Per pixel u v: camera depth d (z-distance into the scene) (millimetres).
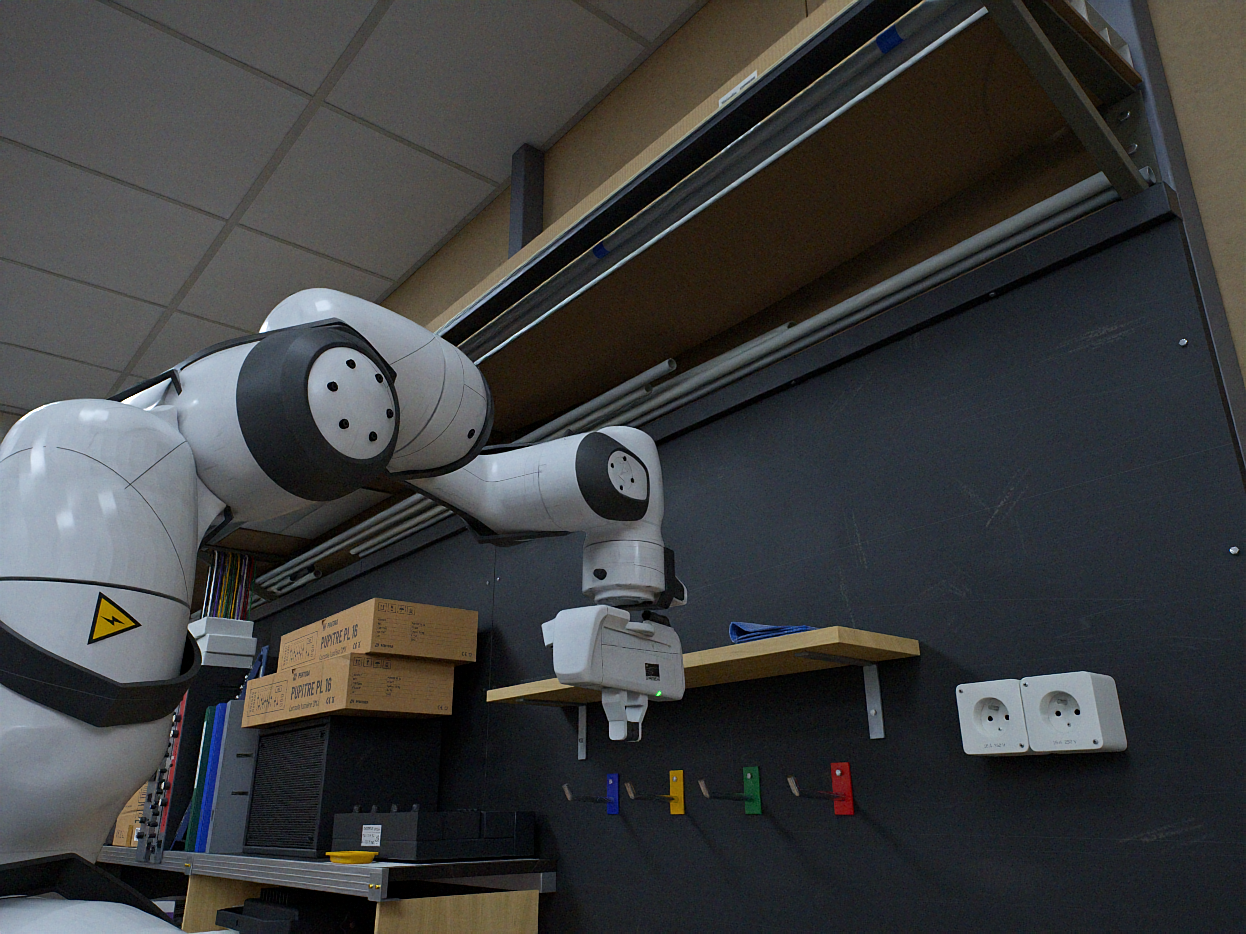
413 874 1384
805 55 1004
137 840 2461
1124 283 999
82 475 463
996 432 1078
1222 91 1042
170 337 3187
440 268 2650
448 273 2599
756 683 1281
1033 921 933
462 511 919
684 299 1454
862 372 1252
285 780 1870
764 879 1201
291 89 2096
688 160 1162
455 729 1886
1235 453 882
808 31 1202
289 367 518
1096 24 1040
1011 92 1058
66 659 424
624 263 1396
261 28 1940
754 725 1268
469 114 2174
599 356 1634
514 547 1859
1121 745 893
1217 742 843
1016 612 1013
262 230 2604
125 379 3487
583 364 1665
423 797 1836
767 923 1183
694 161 1164
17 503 452
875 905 1071
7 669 419
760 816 1227
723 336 1614
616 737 906
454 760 1863
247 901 1926
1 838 443
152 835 2246
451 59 2017
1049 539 1002
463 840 1488
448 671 1815
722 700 1325
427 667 1787
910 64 1032
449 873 1419
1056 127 1111
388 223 2573
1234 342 976
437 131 2228
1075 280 1043
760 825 1224
